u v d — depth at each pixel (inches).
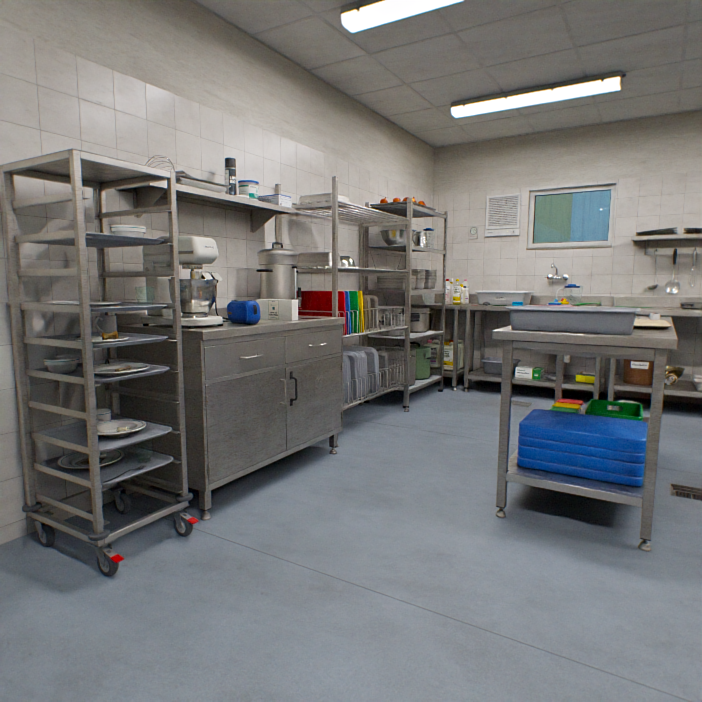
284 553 82.19
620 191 192.24
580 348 85.09
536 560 80.29
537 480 90.98
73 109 89.89
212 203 118.72
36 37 83.89
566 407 132.31
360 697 53.53
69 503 94.36
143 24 100.37
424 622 65.46
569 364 208.19
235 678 56.07
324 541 86.07
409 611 67.66
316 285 157.05
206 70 114.56
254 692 54.15
